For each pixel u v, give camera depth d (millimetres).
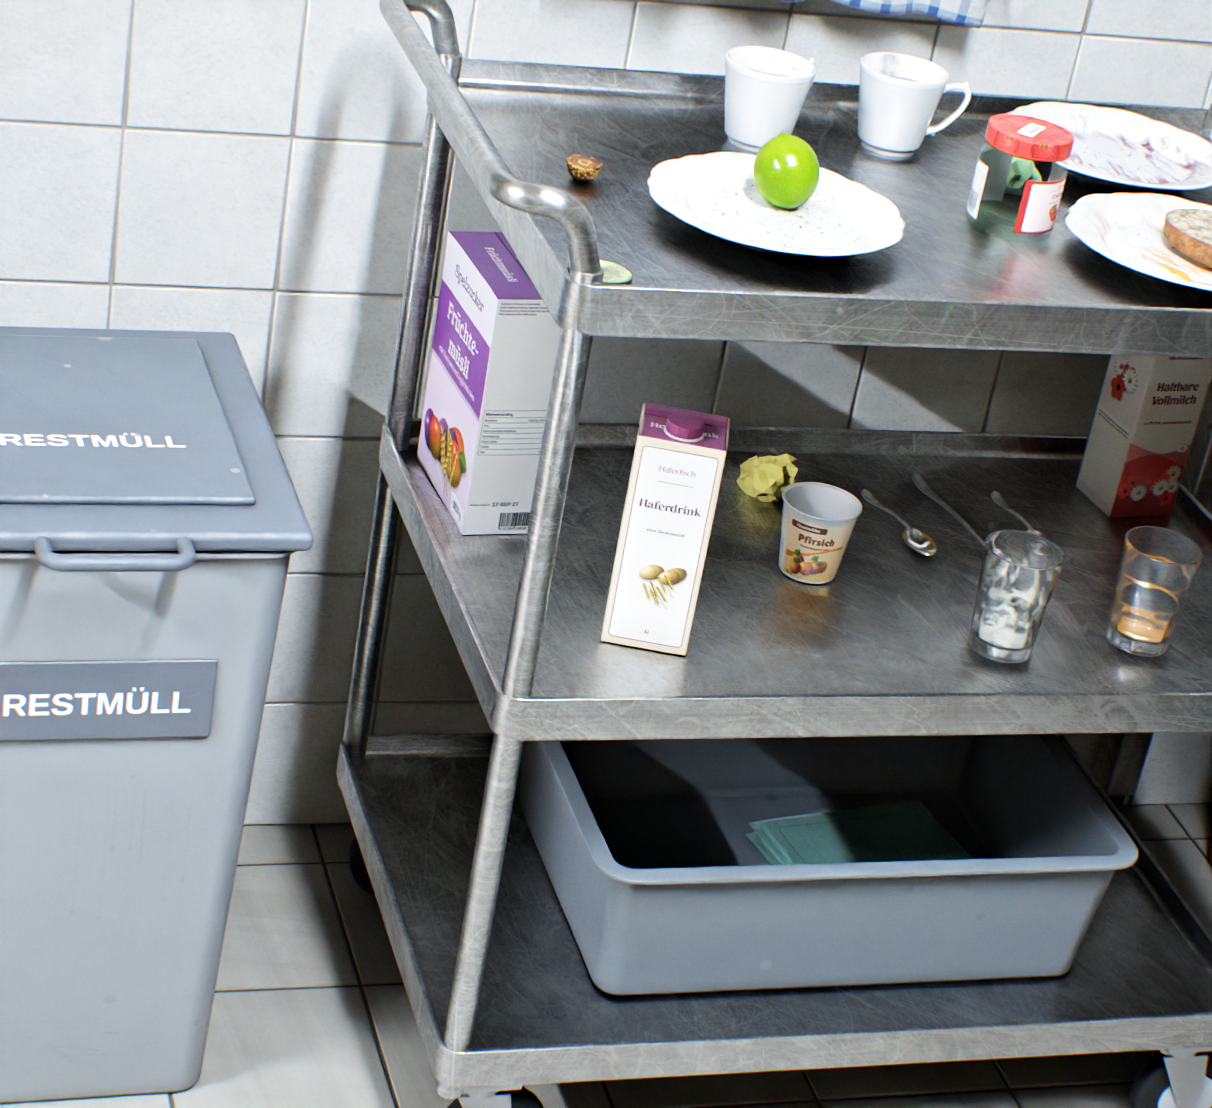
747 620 2322
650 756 2681
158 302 2489
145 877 2282
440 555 2290
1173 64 2654
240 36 2383
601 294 1944
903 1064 2635
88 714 2173
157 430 2234
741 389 2706
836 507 2421
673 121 2362
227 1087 2444
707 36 2504
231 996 2560
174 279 2481
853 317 2011
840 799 2750
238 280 2499
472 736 2713
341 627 2719
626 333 1966
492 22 2440
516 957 2435
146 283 2476
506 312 2277
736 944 2404
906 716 2216
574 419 1993
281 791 2799
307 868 2762
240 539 2117
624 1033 2363
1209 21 2641
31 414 2223
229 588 2152
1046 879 2459
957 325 2039
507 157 2212
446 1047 2271
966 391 2781
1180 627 2443
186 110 2404
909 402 2769
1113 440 2610
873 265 2129
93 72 2363
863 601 2388
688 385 2687
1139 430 2580
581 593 2317
